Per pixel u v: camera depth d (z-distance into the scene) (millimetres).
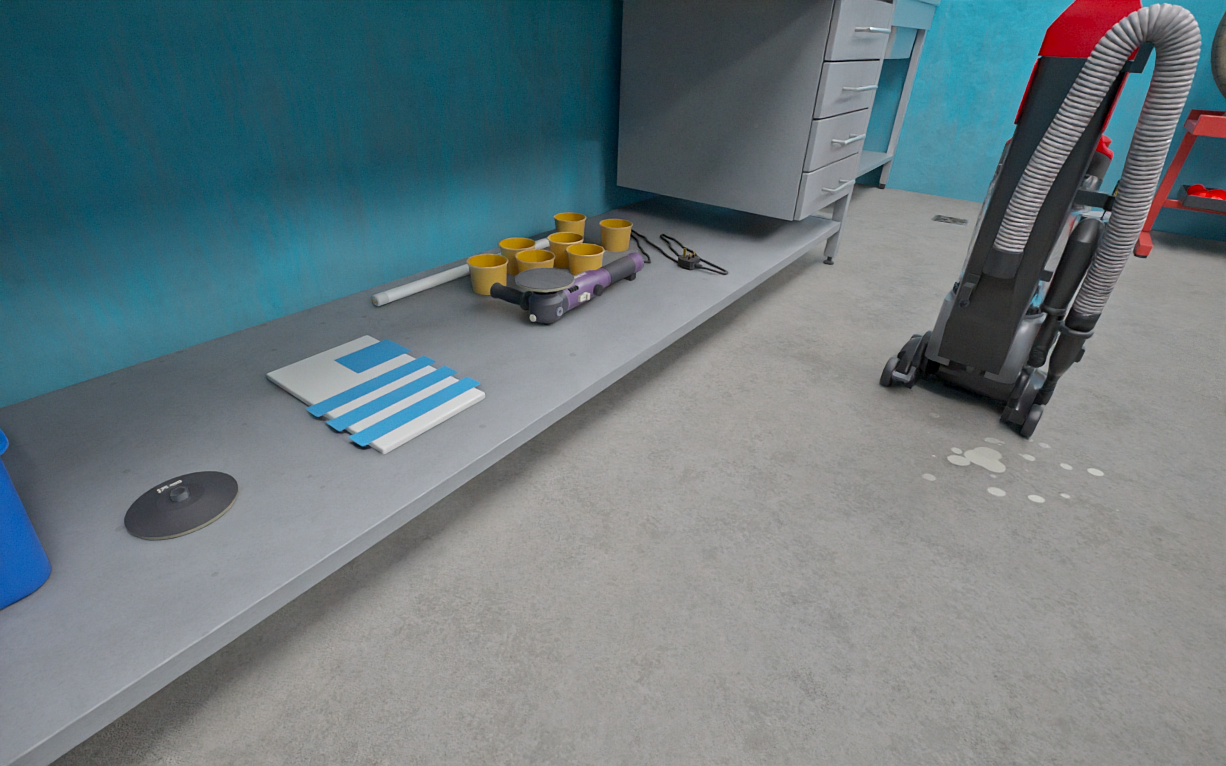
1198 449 1213
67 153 925
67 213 948
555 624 804
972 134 2959
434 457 856
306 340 1155
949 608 849
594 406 1274
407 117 1375
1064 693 743
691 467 1106
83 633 595
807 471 1107
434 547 915
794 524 985
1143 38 834
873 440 1201
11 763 492
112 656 575
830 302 1824
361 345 1120
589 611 824
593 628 801
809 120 1543
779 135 1604
